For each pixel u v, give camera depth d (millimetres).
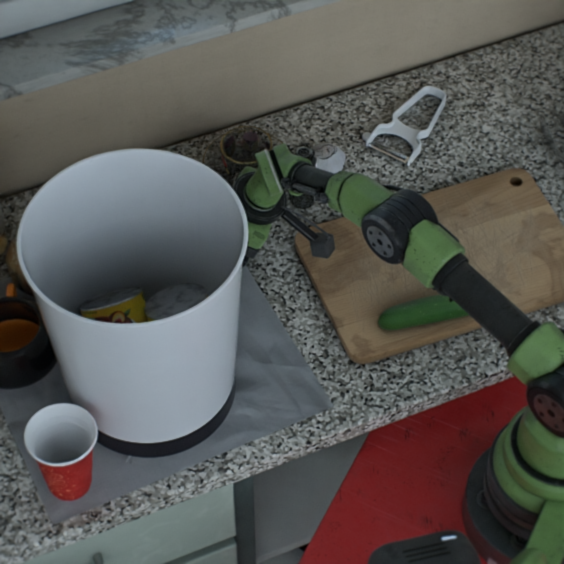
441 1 1987
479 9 2033
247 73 1936
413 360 1746
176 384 1531
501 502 1586
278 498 2047
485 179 1904
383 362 1744
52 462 1634
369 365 1741
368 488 1711
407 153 1954
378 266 1815
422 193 1910
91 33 1796
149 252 1677
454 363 1743
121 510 1620
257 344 1759
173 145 1963
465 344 1761
